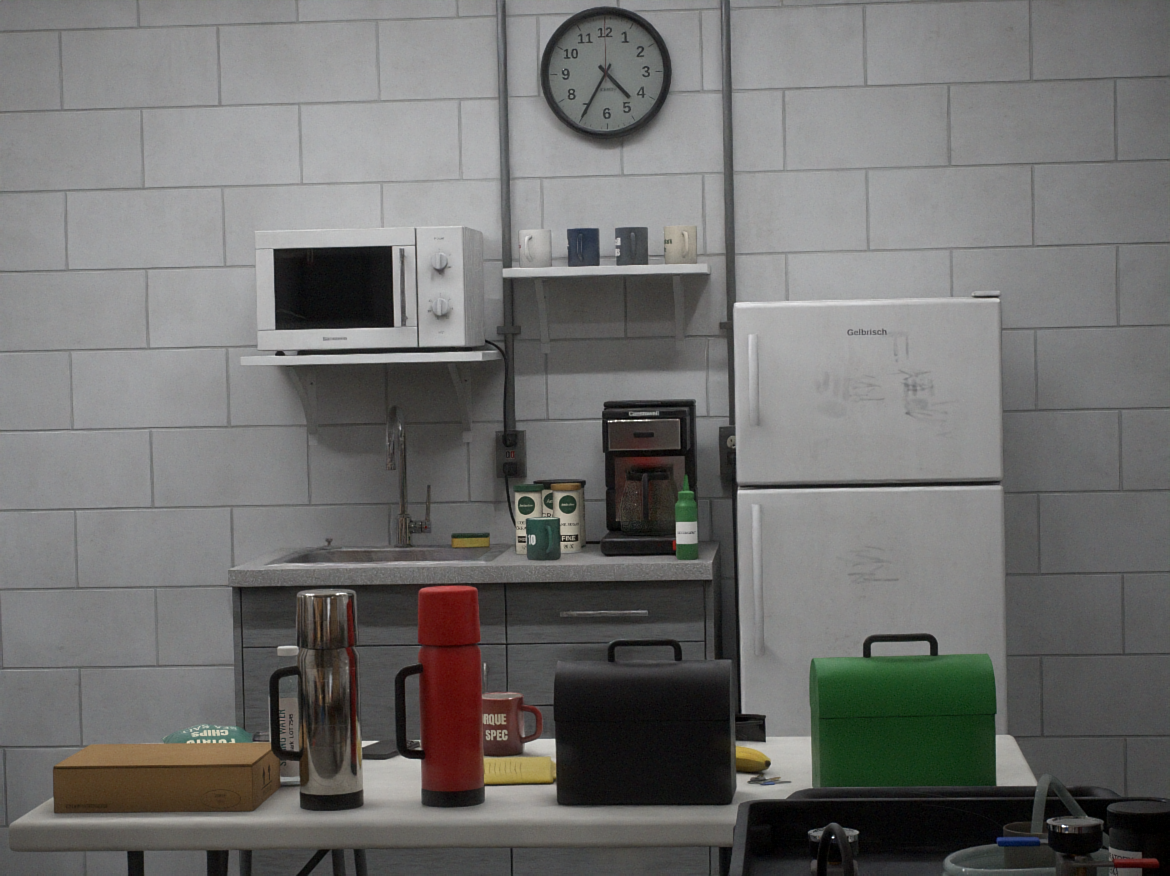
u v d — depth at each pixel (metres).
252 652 6.186
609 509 6.457
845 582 5.997
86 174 6.761
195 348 6.756
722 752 3.887
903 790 3.088
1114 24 6.533
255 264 6.321
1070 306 6.570
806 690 6.014
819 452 5.990
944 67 6.571
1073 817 2.476
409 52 6.680
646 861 6.130
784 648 6.015
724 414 6.652
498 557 6.311
